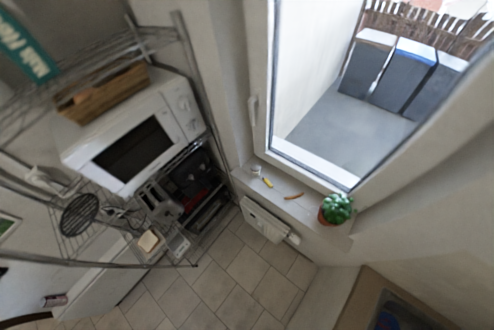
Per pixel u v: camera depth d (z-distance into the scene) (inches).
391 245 19.66
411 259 18.70
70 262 18.08
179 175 32.21
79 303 35.13
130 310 54.59
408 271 20.90
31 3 12.48
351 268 34.56
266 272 59.47
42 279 27.77
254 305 53.78
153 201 33.32
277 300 54.02
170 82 19.80
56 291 31.72
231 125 25.20
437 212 11.94
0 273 20.25
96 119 16.86
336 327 24.44
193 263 63.22
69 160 14.05
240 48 18.17
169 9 15.34
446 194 10.66
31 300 26.82
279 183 32.81
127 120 16.92
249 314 52.35
